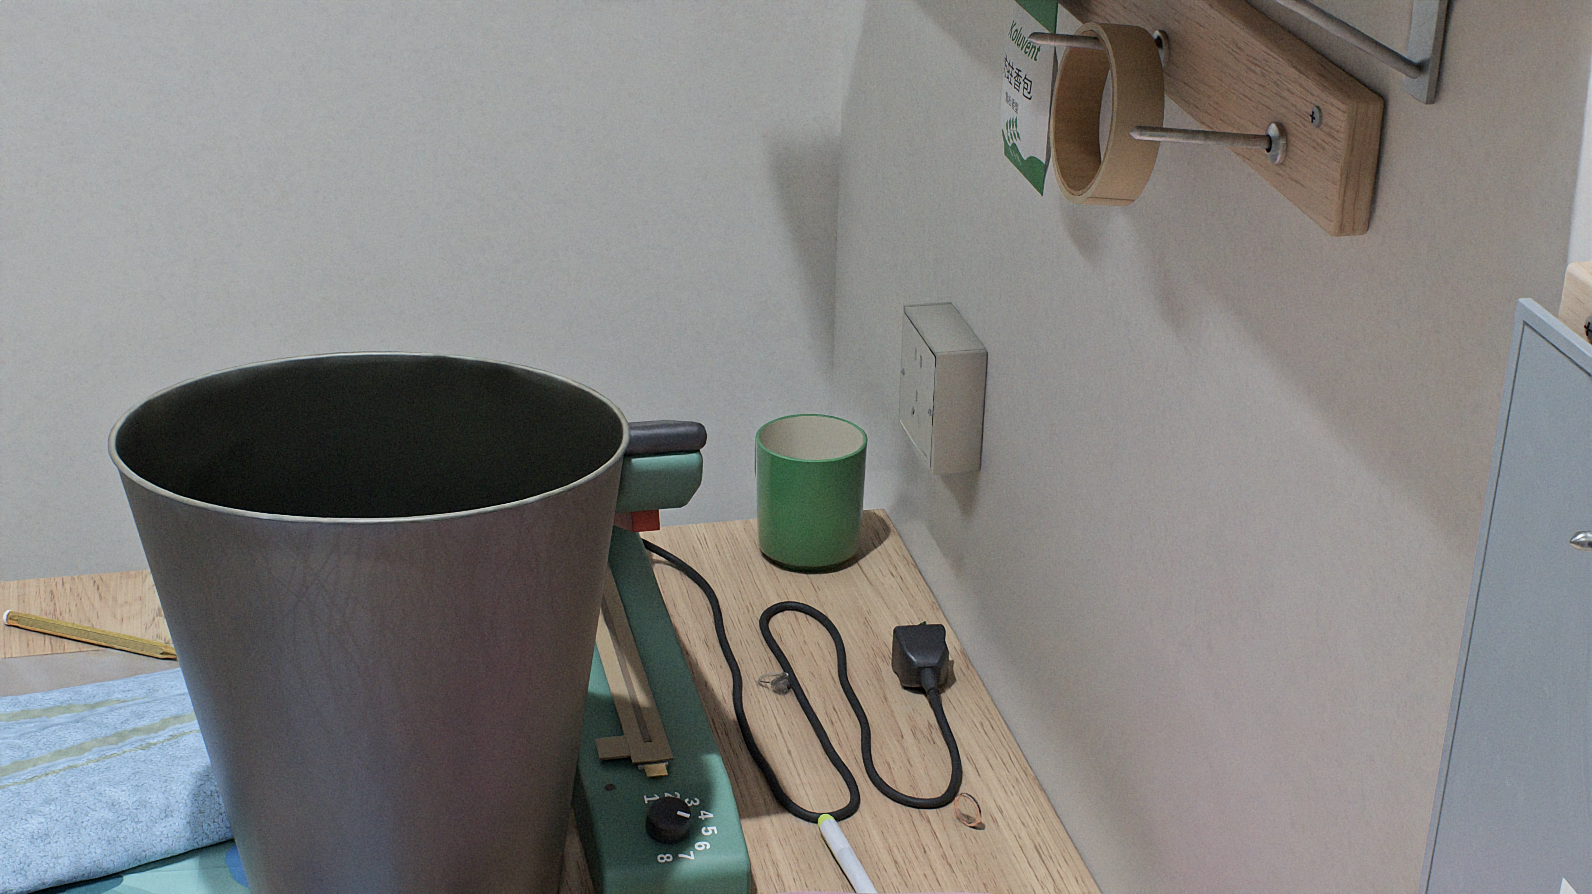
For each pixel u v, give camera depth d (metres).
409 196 1.888
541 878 1.361
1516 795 0.869
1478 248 0.949
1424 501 1.010
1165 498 1.302
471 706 1.262
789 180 1.952
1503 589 0.869
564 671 1.295
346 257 1.897
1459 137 0.957
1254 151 1.102
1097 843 1.455
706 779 1.443
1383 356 1.036
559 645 1.280
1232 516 1.213
